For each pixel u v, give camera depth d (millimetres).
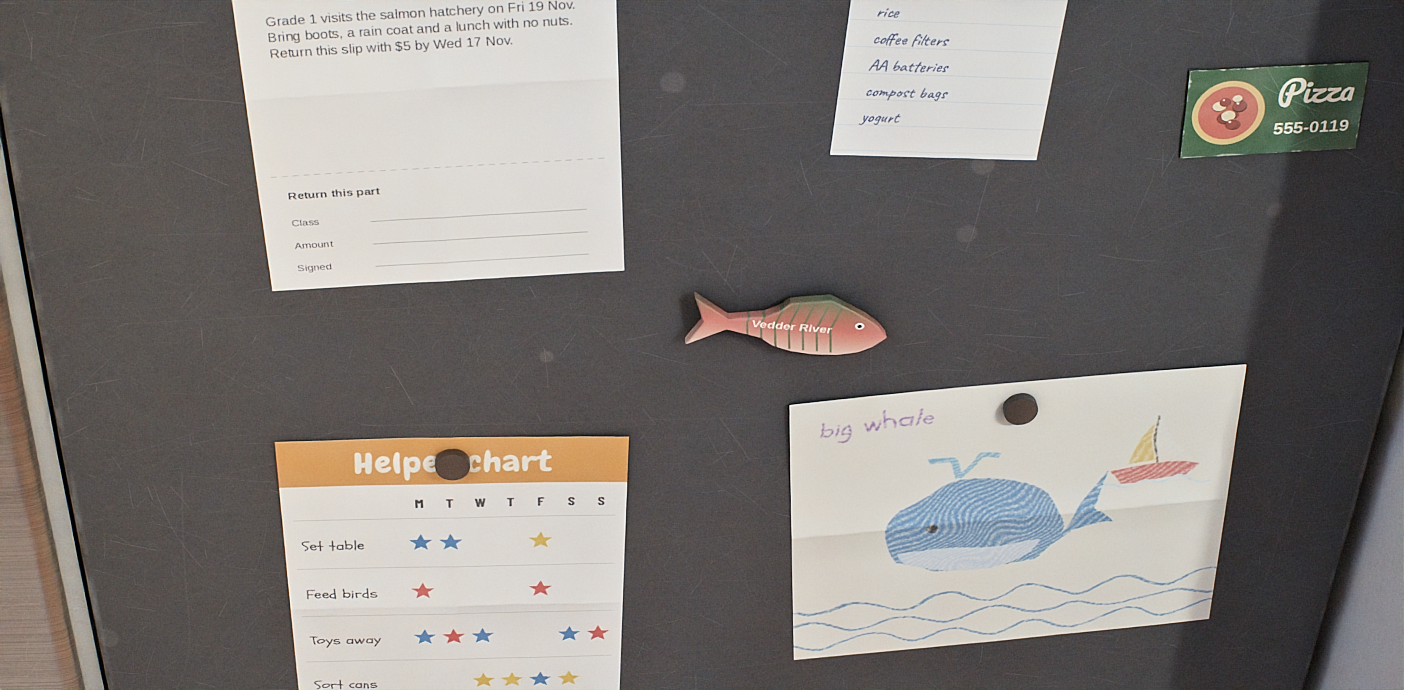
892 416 1200
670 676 1309
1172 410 1215
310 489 1198
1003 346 1179
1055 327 1174
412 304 1131
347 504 1207
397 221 1098
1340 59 1085
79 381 1142
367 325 1136
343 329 1136
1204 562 1289
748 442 1205
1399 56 1087
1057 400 1204
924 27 1056
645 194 1102
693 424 1194
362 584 1244
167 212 1084
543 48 1046
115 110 1046
